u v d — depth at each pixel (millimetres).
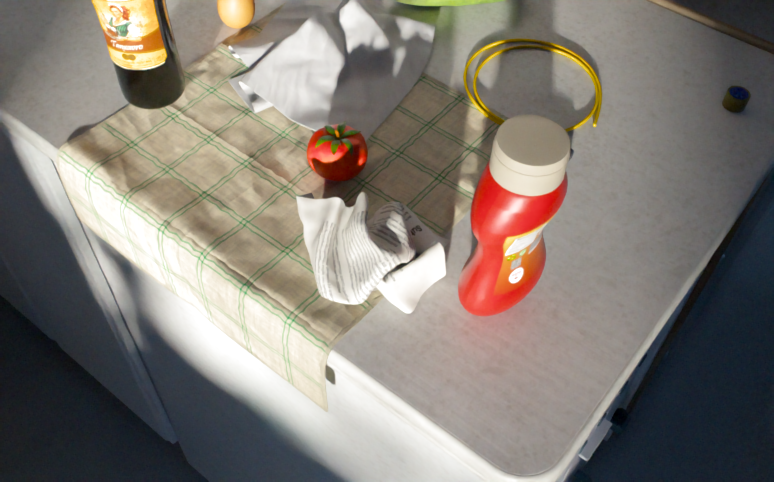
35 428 1560
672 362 1682
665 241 715
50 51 866
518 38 891
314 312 656
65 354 1665
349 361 631
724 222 731
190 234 704
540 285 682
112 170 750
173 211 721
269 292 667
